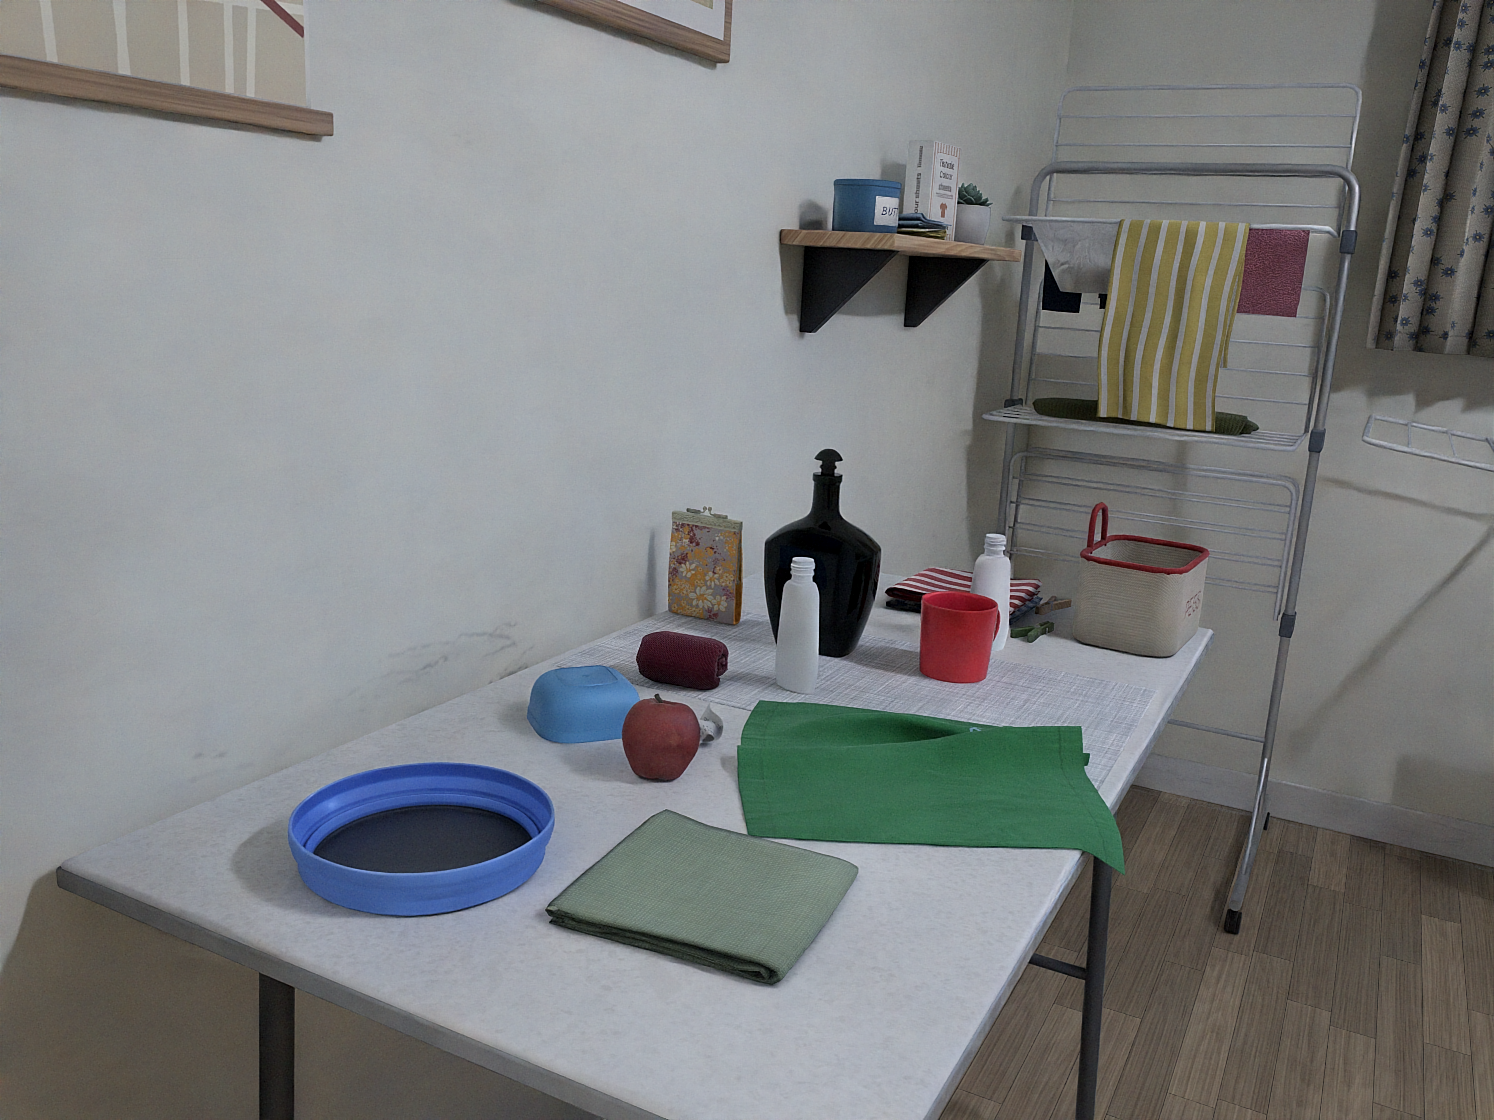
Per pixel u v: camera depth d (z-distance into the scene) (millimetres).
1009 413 2614
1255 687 2862
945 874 891
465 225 1126
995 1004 745
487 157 1138
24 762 826
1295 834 2800
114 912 906
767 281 1668
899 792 1021
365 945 760
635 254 1377
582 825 936
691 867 863
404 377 1086
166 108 832
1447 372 2570
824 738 1123
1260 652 2843
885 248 1610
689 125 1435
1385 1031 2065
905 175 2047
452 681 1209
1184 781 2966
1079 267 2330
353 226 1008
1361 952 2310
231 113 877
